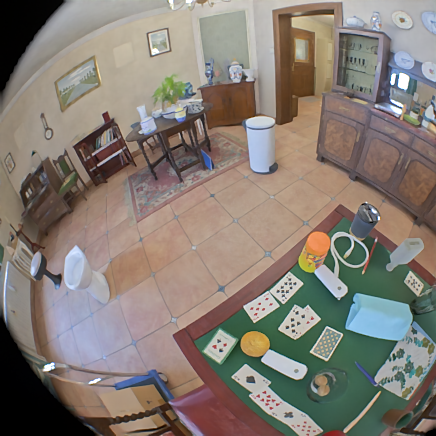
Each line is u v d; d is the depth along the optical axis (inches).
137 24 48.66
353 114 57.49
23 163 32.13
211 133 118.43
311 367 12.49
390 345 12.10
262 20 71.02
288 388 10.98
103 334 30.68
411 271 18.03
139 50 64.23
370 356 11.92
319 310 17.01
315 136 106.90
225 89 102.16
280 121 118.33
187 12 62.82
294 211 64.74
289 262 21.57
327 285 17.83
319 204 66.41
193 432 8.90
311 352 13.57
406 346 11.10
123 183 85.87
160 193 75.43
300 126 118.80
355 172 71.66
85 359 20.21
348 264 20.25
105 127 79.54
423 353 9.27
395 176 55.91
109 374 11.69
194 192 75.10
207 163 85.27
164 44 72.40
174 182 80.35
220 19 72.37
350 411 7.23
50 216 57.97
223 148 99.31
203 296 44.62
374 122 52.22
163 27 62.35
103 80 60.13
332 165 83.87
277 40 75.92
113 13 24.88
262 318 16.94
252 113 115.79
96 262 49.91
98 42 38.47
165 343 33.80
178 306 42.10
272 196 70.67
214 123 120.47
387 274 18.61
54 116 43.75
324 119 69.96
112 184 87.10
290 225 60.55
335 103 60.86
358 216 20.61
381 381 8.98
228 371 12.61
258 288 19.46
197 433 8.49
